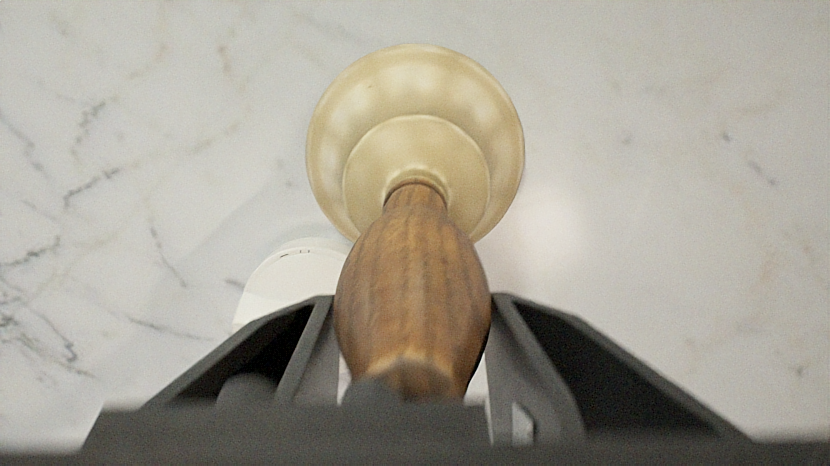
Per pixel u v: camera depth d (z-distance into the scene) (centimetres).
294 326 9.0
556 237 22.7
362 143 16.4
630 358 7.6
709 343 24.0
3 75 21.1
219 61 20.8
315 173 21.2
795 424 25.2
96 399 25.4
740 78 20.7
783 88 20.8
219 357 7.7
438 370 6.5
